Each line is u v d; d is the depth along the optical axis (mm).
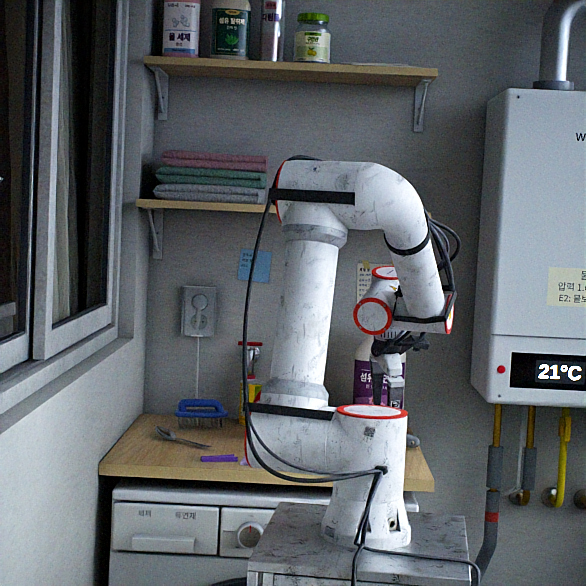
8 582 1584
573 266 2515
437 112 2761
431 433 2824
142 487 2259
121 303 2613
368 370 2643
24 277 1932
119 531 2234
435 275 2128
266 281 2800
